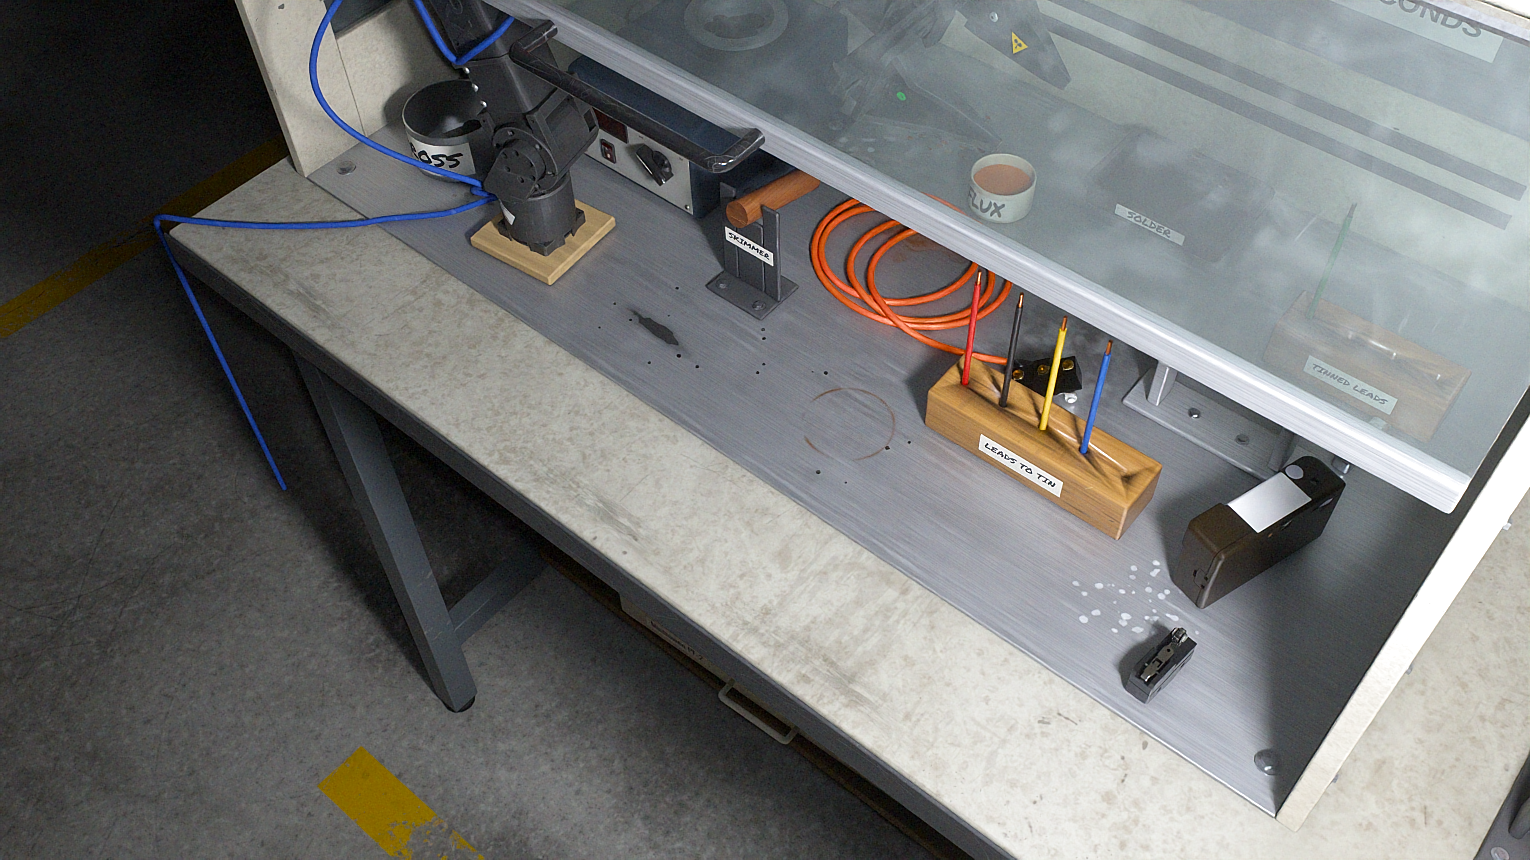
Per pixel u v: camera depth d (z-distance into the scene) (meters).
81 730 1.904
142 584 2.053
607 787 1.839
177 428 2.242
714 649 0.958
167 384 2.302
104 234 2.536
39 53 2.890
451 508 2.132
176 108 2.766
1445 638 0.940
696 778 1.845
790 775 1.845
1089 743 0.896
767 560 0.989
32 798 1.843
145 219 2.559
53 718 1.917
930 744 0.897
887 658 0.937
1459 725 0.899
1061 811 0.867
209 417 2.256
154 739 1.894
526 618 2.005
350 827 1.810
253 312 1.183
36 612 2.026
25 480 2.180
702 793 1.831
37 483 2.176
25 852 1.796
